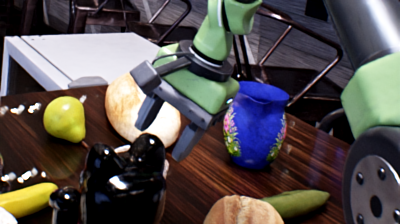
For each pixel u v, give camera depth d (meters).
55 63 1.540
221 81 0.645
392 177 0.274
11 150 0.902
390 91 0.304
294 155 1.004
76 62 1.569
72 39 1.801
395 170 0.273
